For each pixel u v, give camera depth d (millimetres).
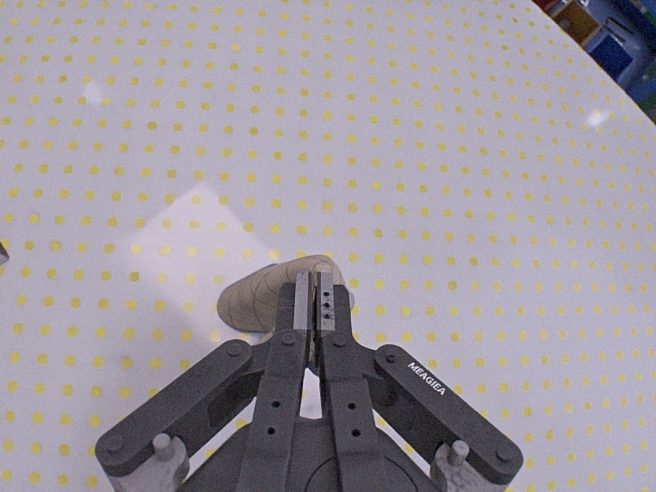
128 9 506
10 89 455
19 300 406
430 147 527
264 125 497
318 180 492
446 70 562
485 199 523
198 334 429
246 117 496
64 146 451
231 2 532
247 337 437
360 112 523
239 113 495
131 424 123
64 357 401
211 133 484
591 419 478
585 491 455
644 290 534
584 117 587
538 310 500
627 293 528
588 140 577
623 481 466
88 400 396
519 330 489
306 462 119
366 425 124
